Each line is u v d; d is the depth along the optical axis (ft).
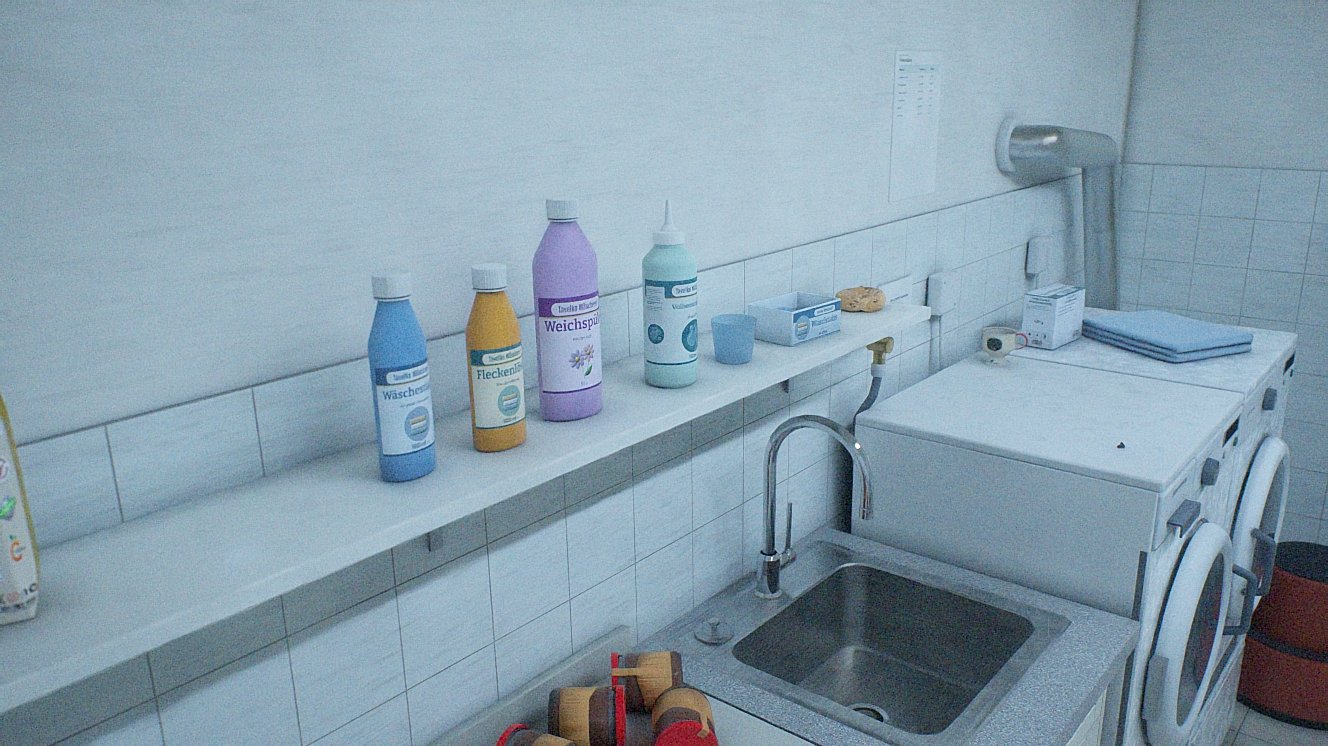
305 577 2.976
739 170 5.550
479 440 3.780
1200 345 7.621
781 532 6.527
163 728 3.504
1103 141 8.693
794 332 5.141
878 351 6.545
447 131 4.018
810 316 5.212
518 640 4.803
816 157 6.126
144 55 3.106
